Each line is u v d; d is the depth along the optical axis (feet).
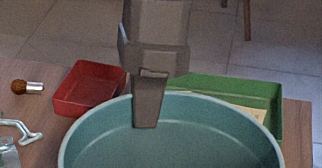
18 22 8.086
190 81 2.686
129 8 1.585
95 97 2.630
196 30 8.087
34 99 2.606
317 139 6.287
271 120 2.548
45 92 2.652
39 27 7.994
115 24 8.130
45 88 2.677
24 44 7.628
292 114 2.597
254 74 7.272
